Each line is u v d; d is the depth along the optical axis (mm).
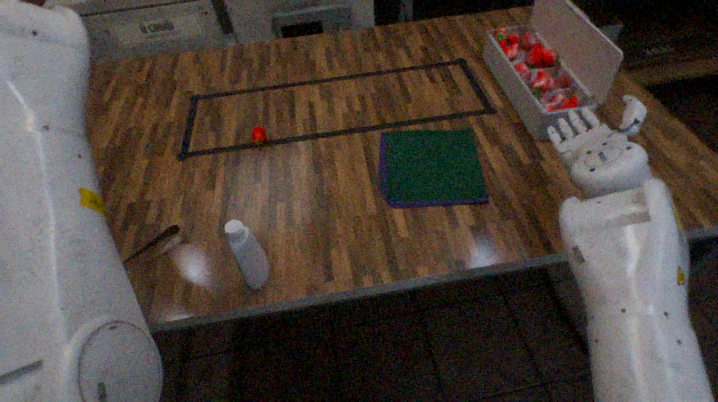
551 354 1224
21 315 249
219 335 1323
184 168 794
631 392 293
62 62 333
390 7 1942
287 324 1335
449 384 1185
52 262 266
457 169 738
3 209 272
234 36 1243
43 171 289
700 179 700
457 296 1365
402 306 1353
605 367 318
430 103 885
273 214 704
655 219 352
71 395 232
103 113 931
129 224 708
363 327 1313
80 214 297
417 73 965
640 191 383
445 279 626
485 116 845
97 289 282
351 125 851
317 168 772
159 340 1324
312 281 613
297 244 659
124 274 317
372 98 910
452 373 1204
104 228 315
